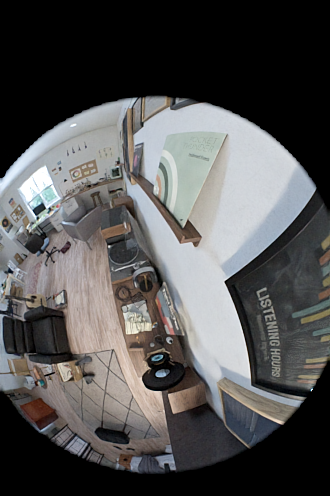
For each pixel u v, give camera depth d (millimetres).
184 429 253
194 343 612
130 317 813
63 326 1224
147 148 280
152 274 796
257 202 90
